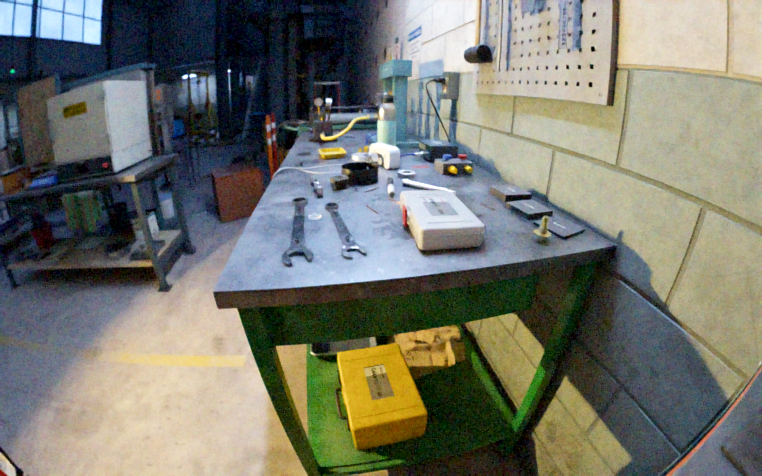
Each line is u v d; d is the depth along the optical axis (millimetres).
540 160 754
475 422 826
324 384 950
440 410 873
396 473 817
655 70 390
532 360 813
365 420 709
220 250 2157
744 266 269
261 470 765
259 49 7598
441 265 453
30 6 3463
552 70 634
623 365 492
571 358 651
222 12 6831
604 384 536
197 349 1232
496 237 546
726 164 293
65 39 5663
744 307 263
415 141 1413
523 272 476
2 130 3654
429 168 1027
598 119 544
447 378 999
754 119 235
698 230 352
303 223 563
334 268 435
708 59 285
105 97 1156
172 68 9627
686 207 371
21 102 1215
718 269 313
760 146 233
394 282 420
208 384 1061
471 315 576
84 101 1103
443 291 534
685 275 373
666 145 397
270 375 461
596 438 529
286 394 490
